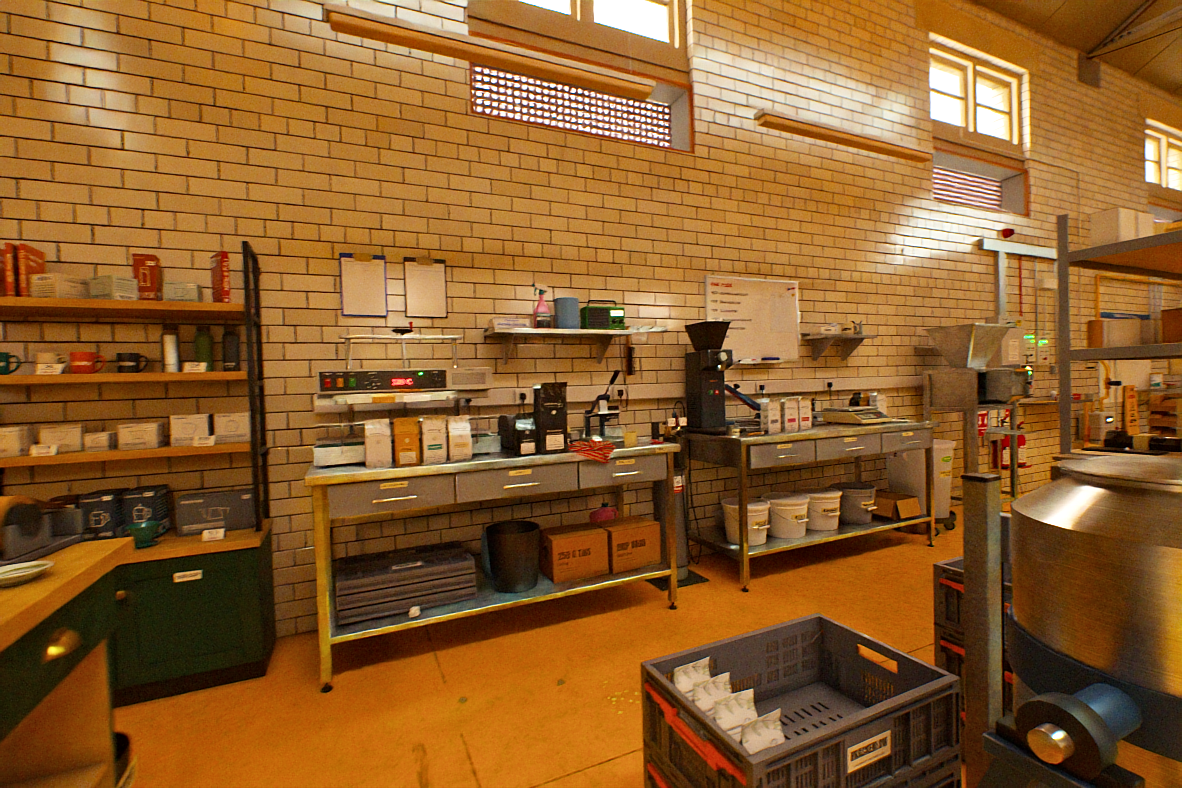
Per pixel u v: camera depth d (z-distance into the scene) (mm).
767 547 3192
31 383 2047
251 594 2256
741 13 3872
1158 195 6711
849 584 3138
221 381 2523
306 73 2714
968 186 5433
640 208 3533
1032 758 671
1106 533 721
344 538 2805
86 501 2196
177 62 2490
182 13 2496
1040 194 5518
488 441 2630
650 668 1277
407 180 2922
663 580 3280
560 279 3301
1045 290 5548
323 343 2757
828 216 4249
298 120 2701
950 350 4401
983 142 5184
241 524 2423
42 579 958
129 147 2419
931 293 4790
